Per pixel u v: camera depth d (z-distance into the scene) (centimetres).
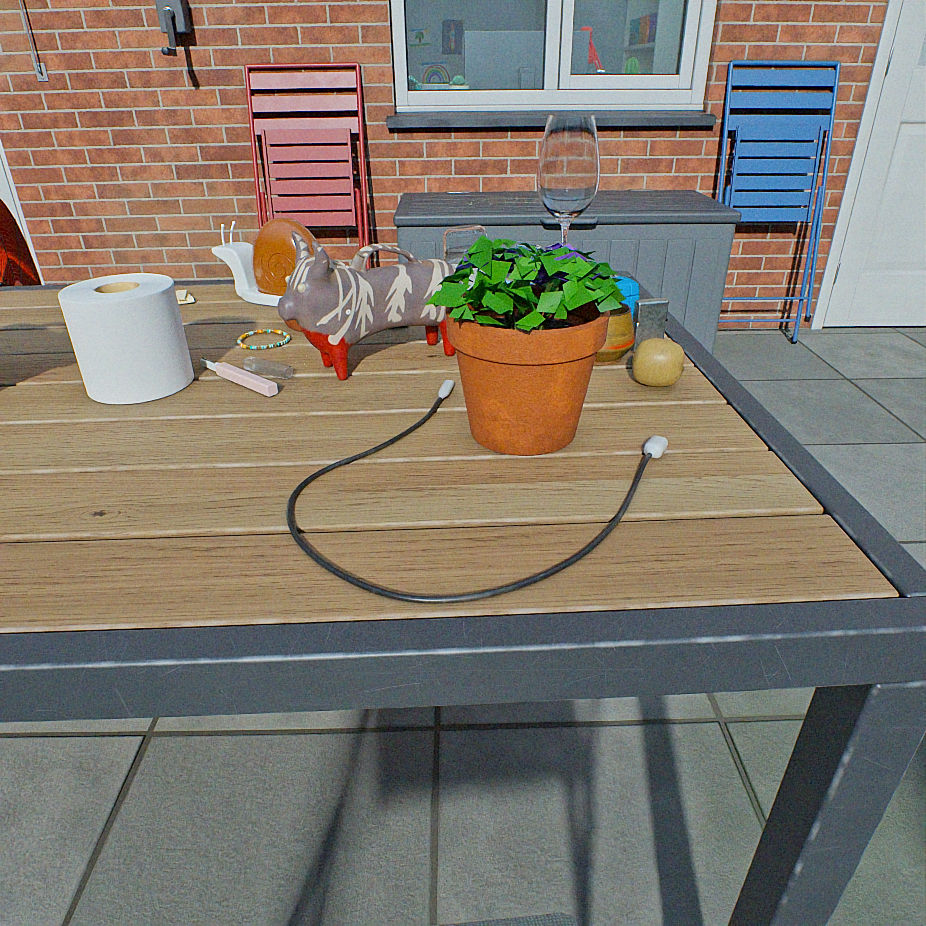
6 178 268.5
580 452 56.4
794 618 38.9
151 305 62.5
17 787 109.8
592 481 52.2
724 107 259.1
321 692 38.1
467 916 92.8
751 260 288.8
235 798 108.4
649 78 259.4
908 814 104.6
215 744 117.3
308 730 120.0
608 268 50.1
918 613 39.1
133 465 55.1
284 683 37.6
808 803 48.3
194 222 275.7
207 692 37.7
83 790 109.4
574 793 108.8
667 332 82.1
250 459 55.8
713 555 44.1
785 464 54.7
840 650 38.5
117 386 64.1
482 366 51.7
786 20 245.0
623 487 51.4
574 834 102.9
